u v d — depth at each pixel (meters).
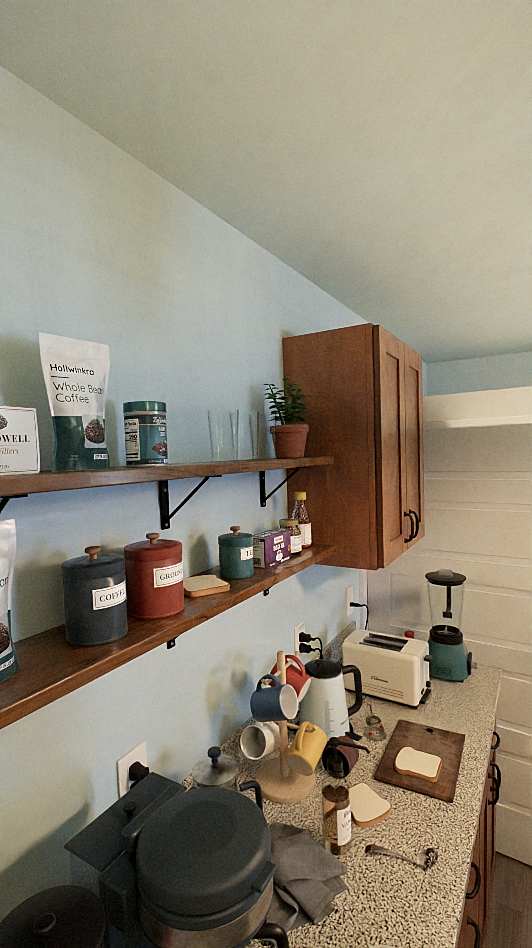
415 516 1.700
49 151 0.816
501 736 1.975
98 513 0.910
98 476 0.677
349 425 1.455
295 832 1.050
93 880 0.876
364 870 0.965
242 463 1.004
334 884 0.934
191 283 1.153
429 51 0.742
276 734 1.253
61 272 0.839
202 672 1.190
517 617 1.914
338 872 0.947
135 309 0.993
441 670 1.743
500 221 1.323
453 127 0.924
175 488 1.103
